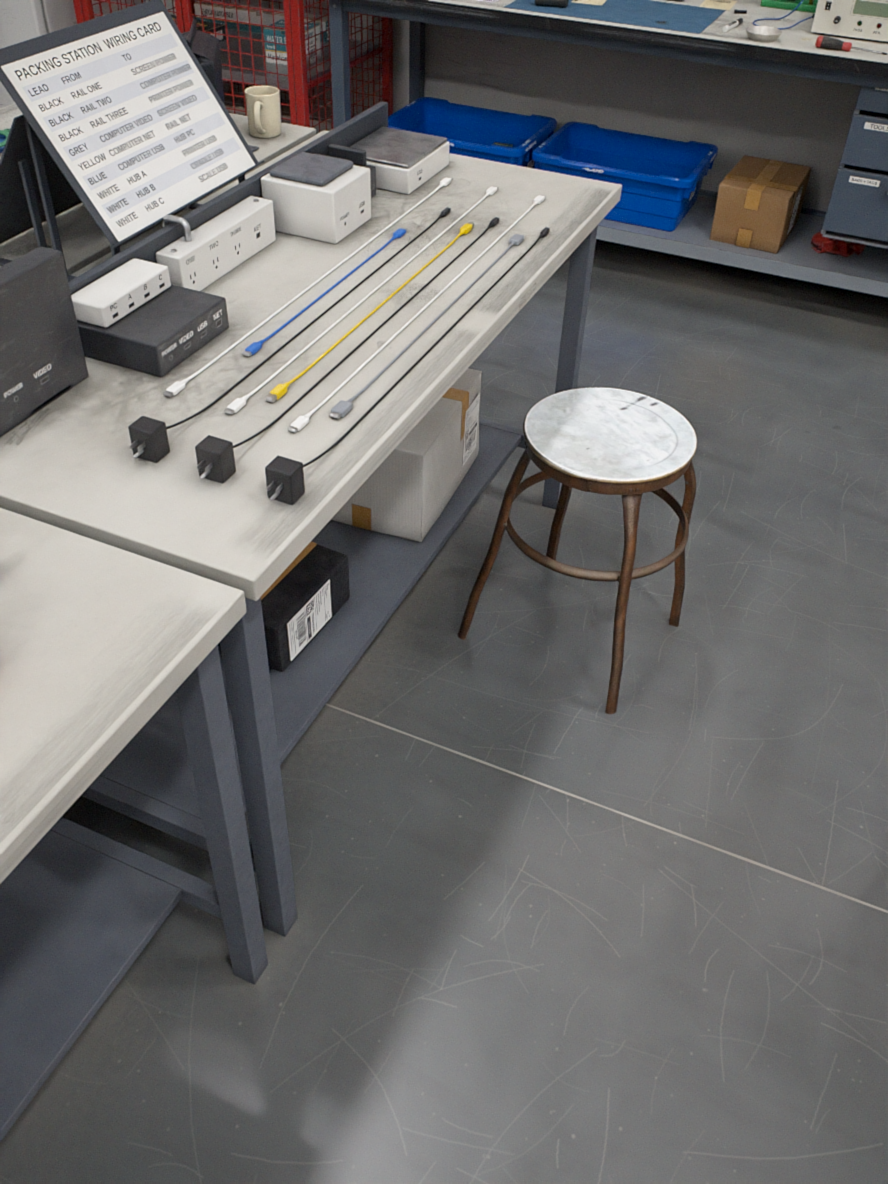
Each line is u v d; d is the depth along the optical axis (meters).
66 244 1.964
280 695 2.007
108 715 1.081
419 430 2.287
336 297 1.826
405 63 4.340
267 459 1.443
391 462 2.255
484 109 4.184
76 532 1.342
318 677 2.046
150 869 1.707
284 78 3.852
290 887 1.789
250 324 1.742
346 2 3.561
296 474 1.344
